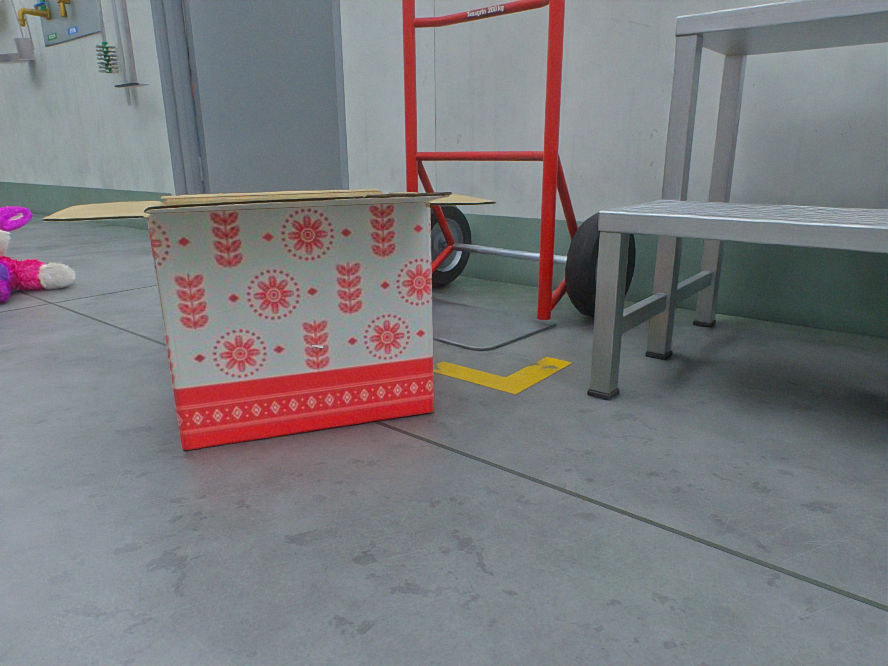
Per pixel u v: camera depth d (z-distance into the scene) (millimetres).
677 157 861
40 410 776
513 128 1391
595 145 1280
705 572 469
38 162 3160
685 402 783
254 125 2520
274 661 390
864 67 974
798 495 572
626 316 806
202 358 644
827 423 720
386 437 695
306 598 445
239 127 2466
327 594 449
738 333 1073
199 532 524
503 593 449
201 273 621
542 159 1067
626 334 1073
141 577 469
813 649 396
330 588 455
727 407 767
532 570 473
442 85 1486
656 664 386
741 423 722
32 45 2813
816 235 603
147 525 534
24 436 705
